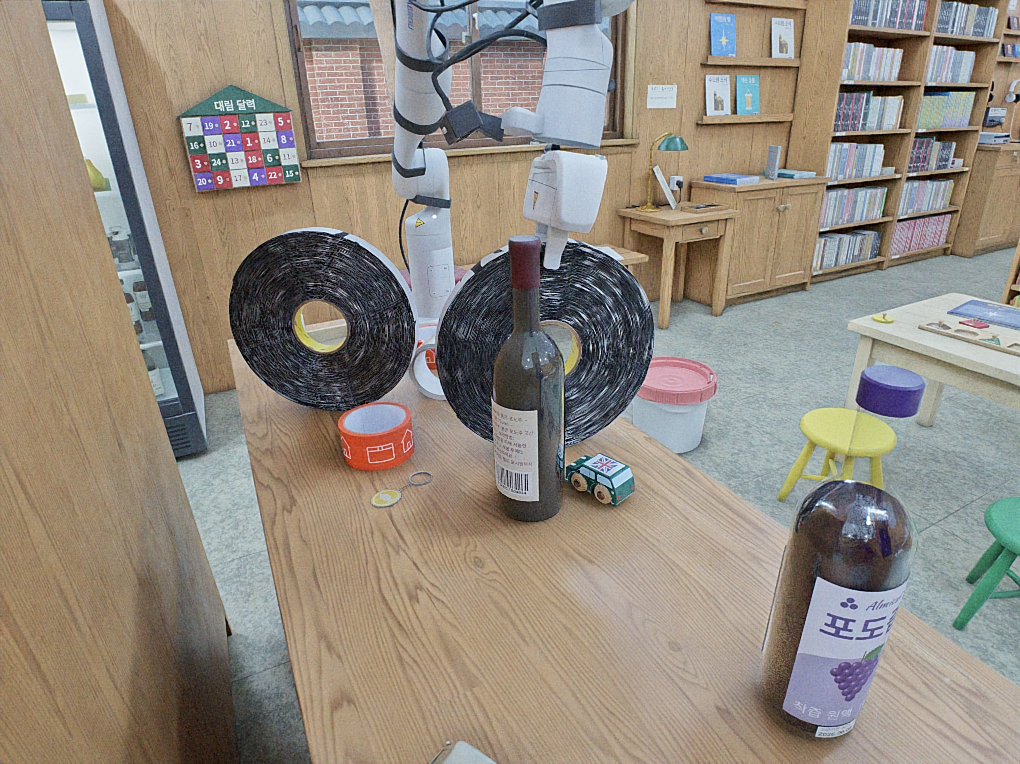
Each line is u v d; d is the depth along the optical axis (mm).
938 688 435
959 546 1643
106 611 570
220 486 2058
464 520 647
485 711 437
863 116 3696
